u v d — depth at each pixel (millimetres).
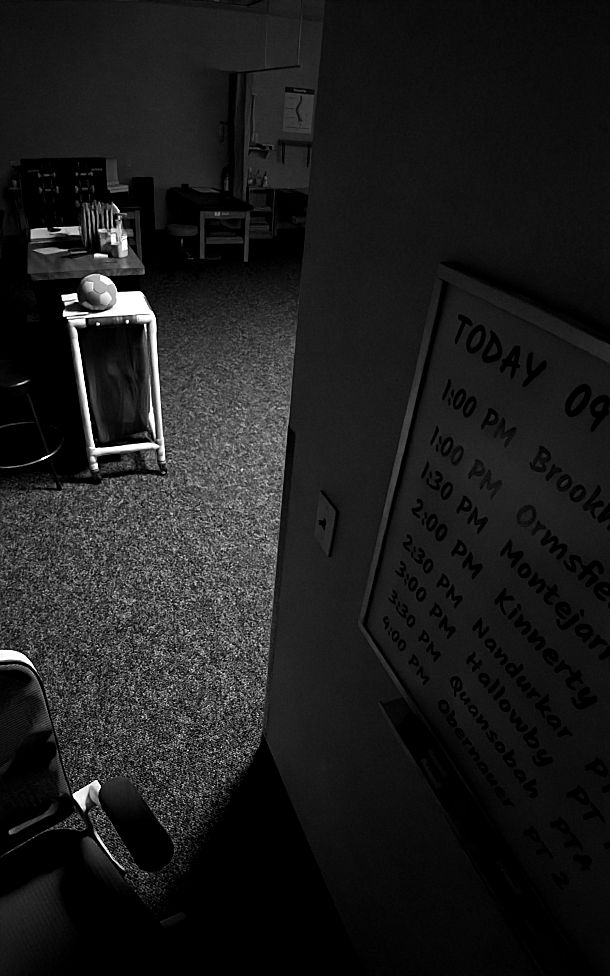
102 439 3055
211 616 2404
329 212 837
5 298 5703
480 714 683
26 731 1046
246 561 2704
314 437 1041
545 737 577
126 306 2728
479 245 559
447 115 558
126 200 6856
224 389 4244
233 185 8250
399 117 633
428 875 904
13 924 1041
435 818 852
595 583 487
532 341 507
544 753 582
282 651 1486
